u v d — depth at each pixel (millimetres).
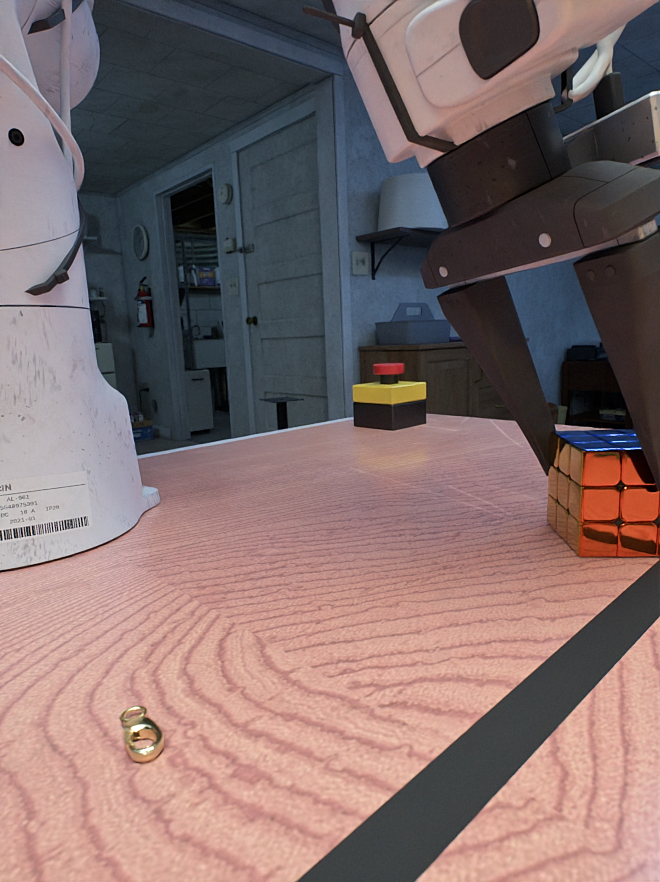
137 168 4414
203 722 180
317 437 679
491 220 255
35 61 348
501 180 242
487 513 372
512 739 167
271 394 3814
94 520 341
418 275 3251
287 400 2599
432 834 136
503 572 281
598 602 247
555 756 160
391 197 2770
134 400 5480
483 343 321
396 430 704
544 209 228
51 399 325
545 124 239
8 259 303
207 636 233
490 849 132
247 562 308
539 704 182
